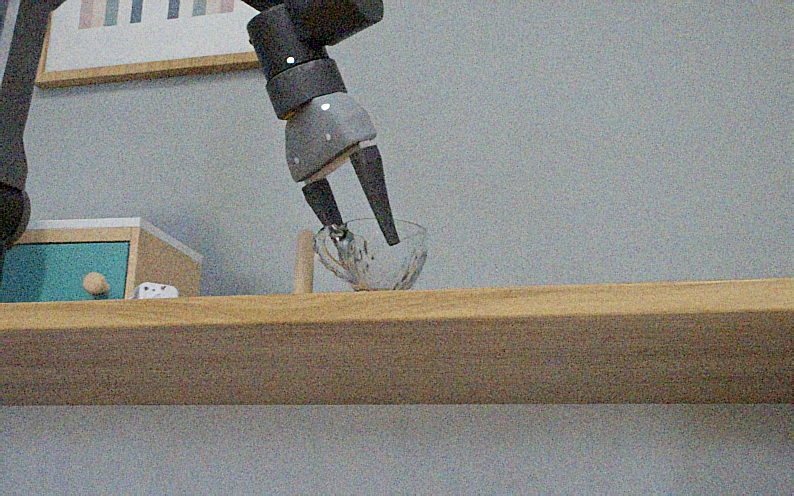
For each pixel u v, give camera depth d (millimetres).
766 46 1405
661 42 1446
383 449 1404
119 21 1679
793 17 1404
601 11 1479
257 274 1541
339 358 1166
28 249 1371
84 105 1685
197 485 1466
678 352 1065
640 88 1441
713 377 1164
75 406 1543
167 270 1401
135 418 1513
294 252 1532
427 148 1508
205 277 1563
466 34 1528
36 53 1322
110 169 1647
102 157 1655
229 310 1051
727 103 1404
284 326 1043
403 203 1501
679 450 1301
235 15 1622
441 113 1514
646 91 1438
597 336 1020
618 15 1471
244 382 1320
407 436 1399
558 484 1333
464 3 1539
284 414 1452
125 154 1645
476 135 1492
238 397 1420
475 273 1451
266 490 1437
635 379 1193
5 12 1301
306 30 1098
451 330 1026
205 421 1482
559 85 1474
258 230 1555
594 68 1465
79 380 1361
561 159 1451
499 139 1481
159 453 1491
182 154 1617
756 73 1402
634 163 1422
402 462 1393
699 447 1296
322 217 1151
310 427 1438
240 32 1614
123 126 1656
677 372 1149
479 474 1362
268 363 1208
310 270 1351
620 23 1468
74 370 1301
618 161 1428
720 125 1401
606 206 1420
